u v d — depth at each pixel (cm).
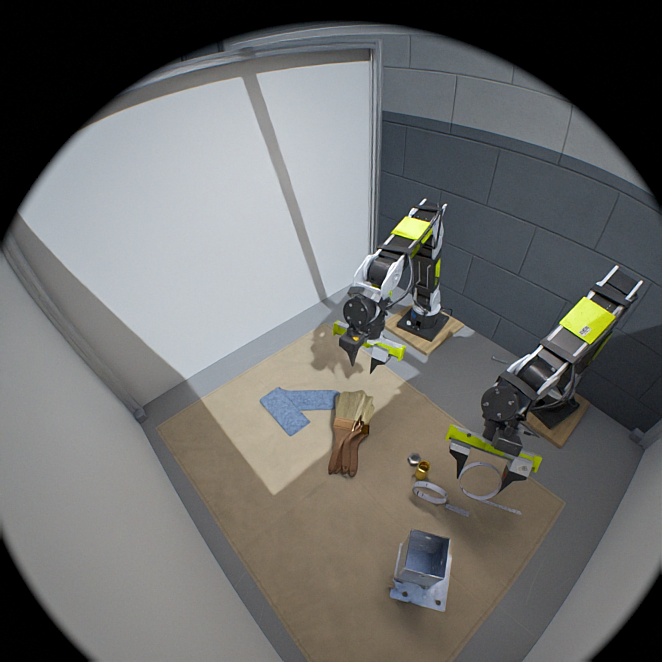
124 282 75.4
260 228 92.4
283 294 113.7
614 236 103.1
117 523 38.4
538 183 113.8
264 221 91.9
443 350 109.3
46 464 30.6
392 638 61.1
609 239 105.2
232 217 84.6
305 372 106.0
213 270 90.4
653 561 41.7
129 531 40.2
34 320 54.0
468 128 120.6
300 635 62.2
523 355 166.3
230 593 63.0
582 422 89.3
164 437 93.1
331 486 82.0
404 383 101.3
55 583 20.1
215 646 38.5
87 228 62.6
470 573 67.8
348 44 70.0
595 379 140.5
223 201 80.3
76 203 58.1
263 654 52.5
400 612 64.0
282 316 119.7
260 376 105.8
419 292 101.2
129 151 59.1
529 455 60.4
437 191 150.3
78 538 27.8
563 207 111.9
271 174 84.2
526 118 101.7
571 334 56.0
